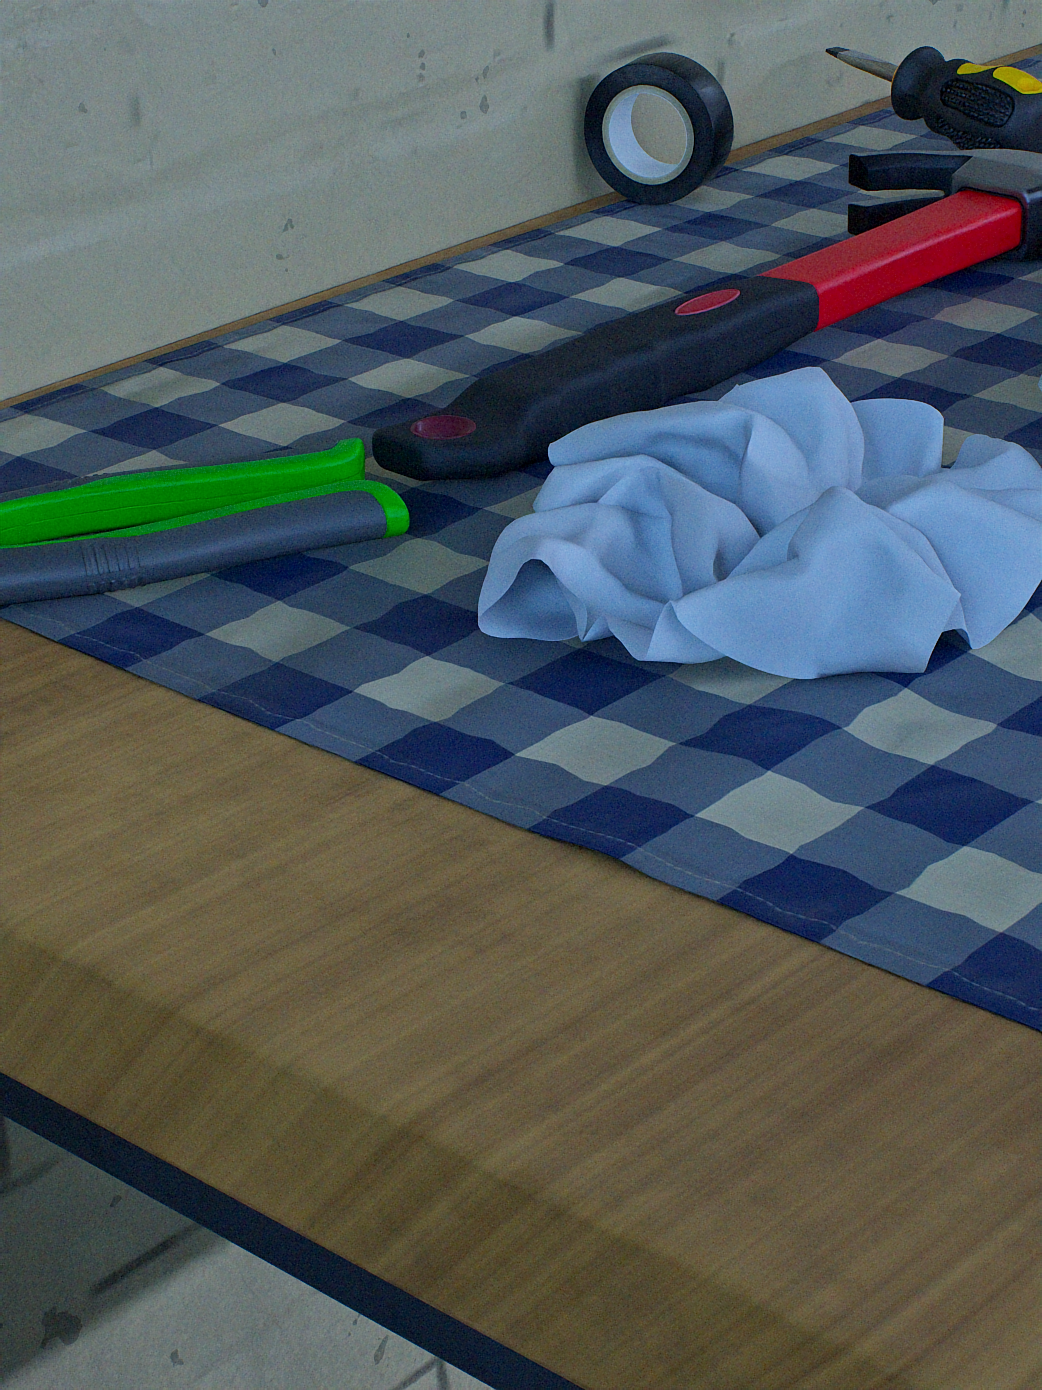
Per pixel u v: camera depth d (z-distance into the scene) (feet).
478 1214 1.854
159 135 3.198
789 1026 1.955
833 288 3.173
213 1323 3.815
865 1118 1.855
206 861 2.181
